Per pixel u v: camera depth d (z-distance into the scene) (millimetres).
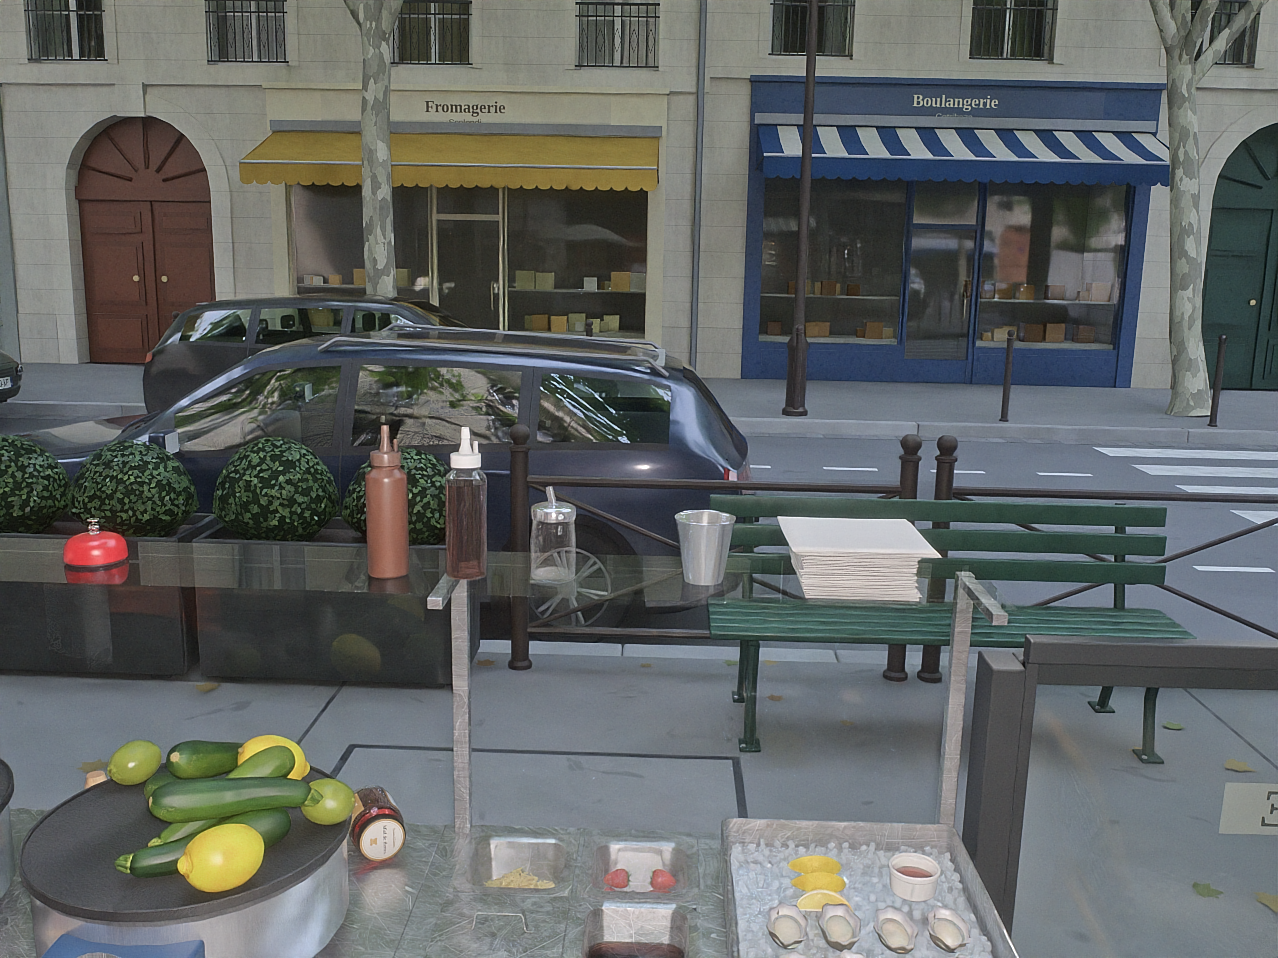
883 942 1381
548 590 5585
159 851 1296
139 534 4594
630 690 4644
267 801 1363
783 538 4380
